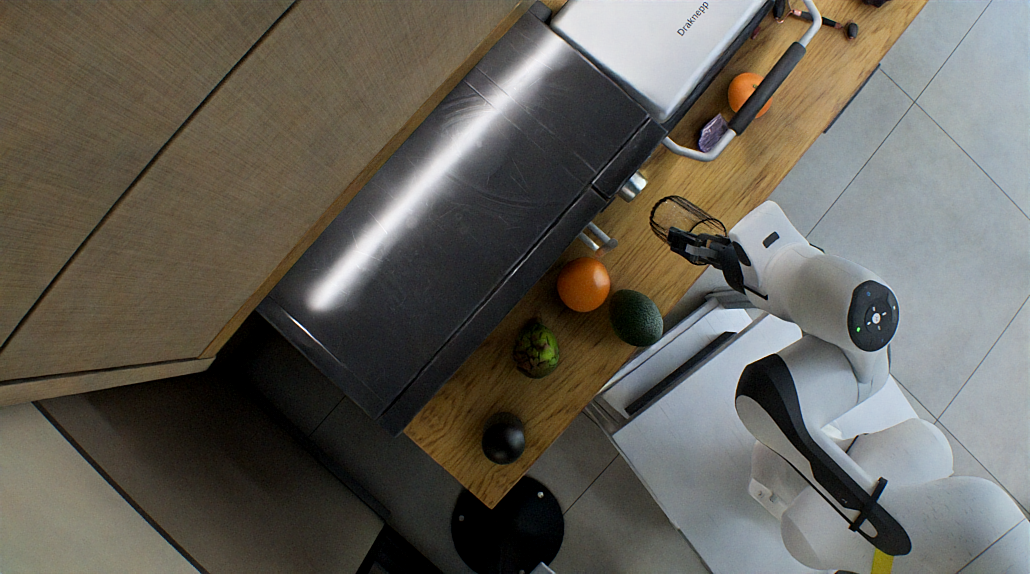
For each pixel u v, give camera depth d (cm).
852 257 225.3
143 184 43.2
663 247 135.7
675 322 224.9
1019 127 226.7
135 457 136.1
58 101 31.3
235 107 45.9
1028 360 223.5
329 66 53.0
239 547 138.5
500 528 219.7
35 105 30.1
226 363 215.6
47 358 48.0
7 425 111.0
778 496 138.0
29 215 35.4
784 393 89.9
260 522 154.2
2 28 25.4
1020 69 227.5
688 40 124.3
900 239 225.5
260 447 189.5
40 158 33.0
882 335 86.8
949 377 223.5
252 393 218.0
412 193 107.3
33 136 31.5
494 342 135.2
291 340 106.5
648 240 135.8
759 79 132.6
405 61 64.9
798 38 137.2
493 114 107.6
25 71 28.1
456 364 106.4
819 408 90.5
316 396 224.7
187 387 184.8
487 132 107.5
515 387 134.9
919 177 226.2
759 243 96.9
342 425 224.3
